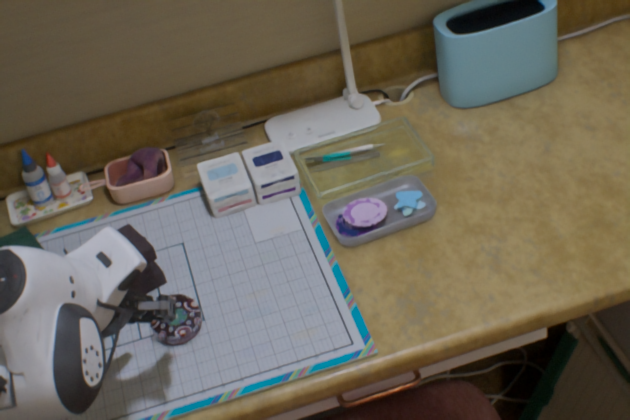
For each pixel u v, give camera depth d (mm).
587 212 1513
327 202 1619
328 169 1684
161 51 1715
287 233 1566
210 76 1768
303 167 1698
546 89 1766
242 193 1603
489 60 1702
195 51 1732
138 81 1735
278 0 1721
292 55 1789
